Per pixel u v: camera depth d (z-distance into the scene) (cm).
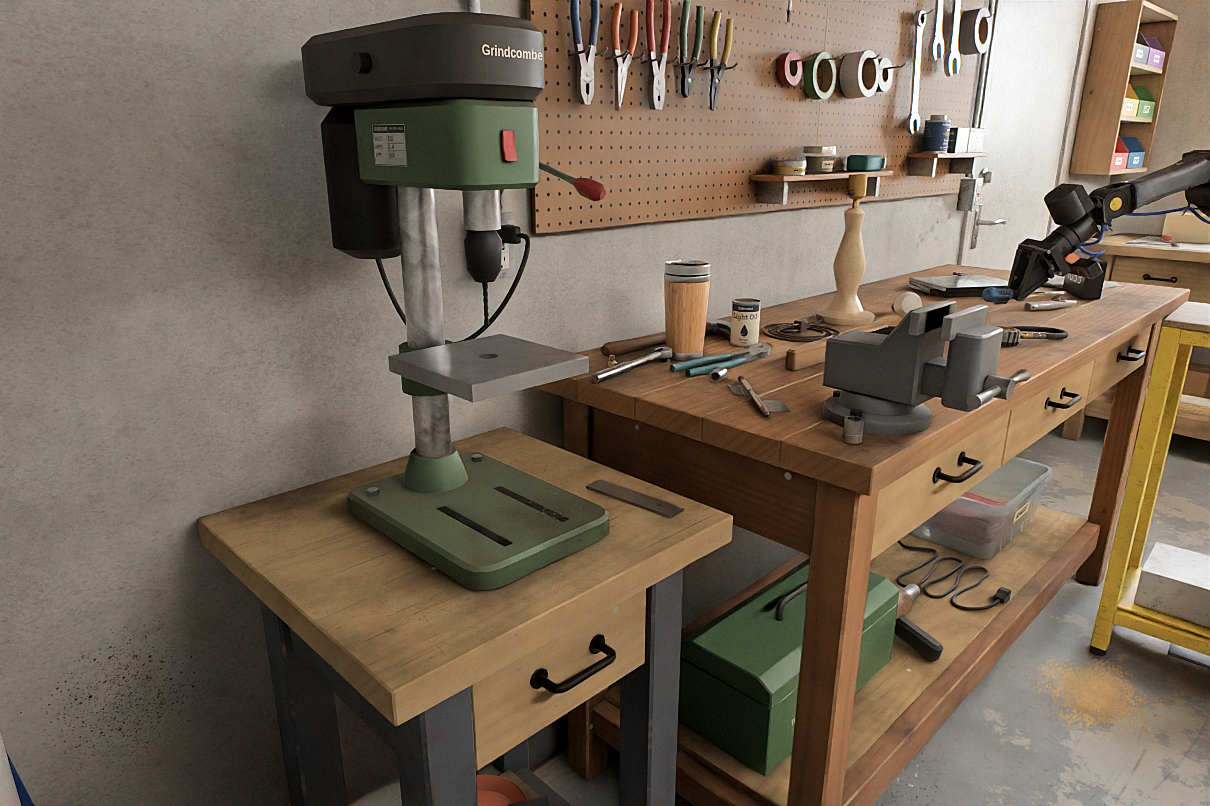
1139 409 225.7
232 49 98.7
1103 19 311.5
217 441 108.2
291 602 87.2
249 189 103.8
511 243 124.5
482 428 140.4
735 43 161.5
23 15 83.9
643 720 113.0
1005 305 195.9
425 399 104.6
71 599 99.8
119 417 99.0
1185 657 208.4
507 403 143.2
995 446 144.8
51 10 85.4
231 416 108.8
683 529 103.6
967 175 257.8
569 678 98.3
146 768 111.4
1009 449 151.1
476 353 96.6
